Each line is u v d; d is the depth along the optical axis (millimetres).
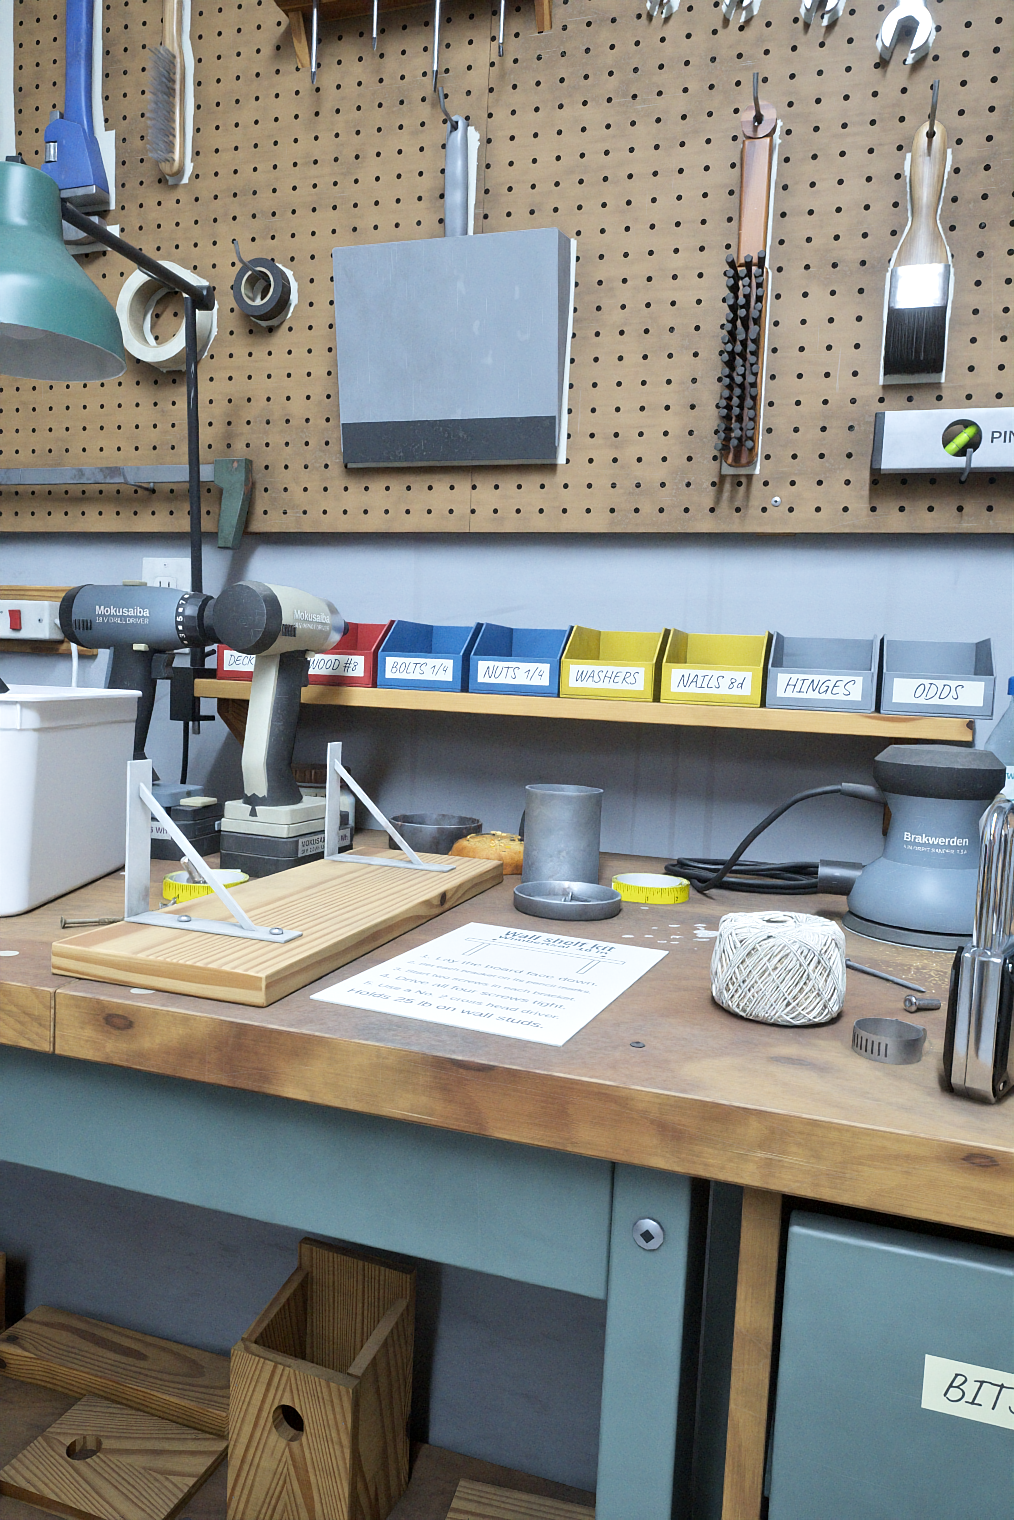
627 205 1058
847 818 1052
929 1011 610
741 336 969
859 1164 447
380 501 1162
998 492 968
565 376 1088
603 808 1130
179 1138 599
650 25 1040
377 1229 562
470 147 1105
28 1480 1109
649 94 1044
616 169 1059
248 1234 1306
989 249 958
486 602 1158
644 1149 477
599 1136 483
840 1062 519
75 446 1285
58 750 764
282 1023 538
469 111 1103
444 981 621
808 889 942
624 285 1064
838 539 1039
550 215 1083
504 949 700
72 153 1217
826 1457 467
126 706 884
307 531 1193
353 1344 1141
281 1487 1045
